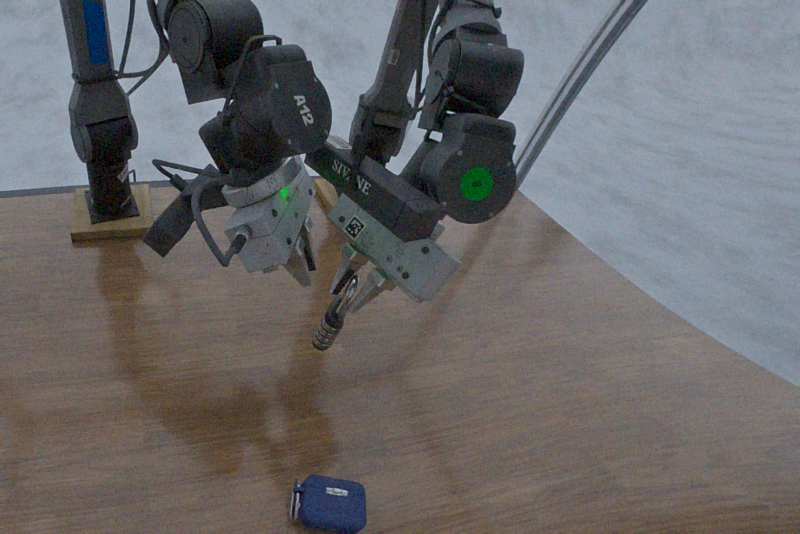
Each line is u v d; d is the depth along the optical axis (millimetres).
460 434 445
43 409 426
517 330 568
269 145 278
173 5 305
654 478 424
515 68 289
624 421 472
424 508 384
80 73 501
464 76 295
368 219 381
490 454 429
